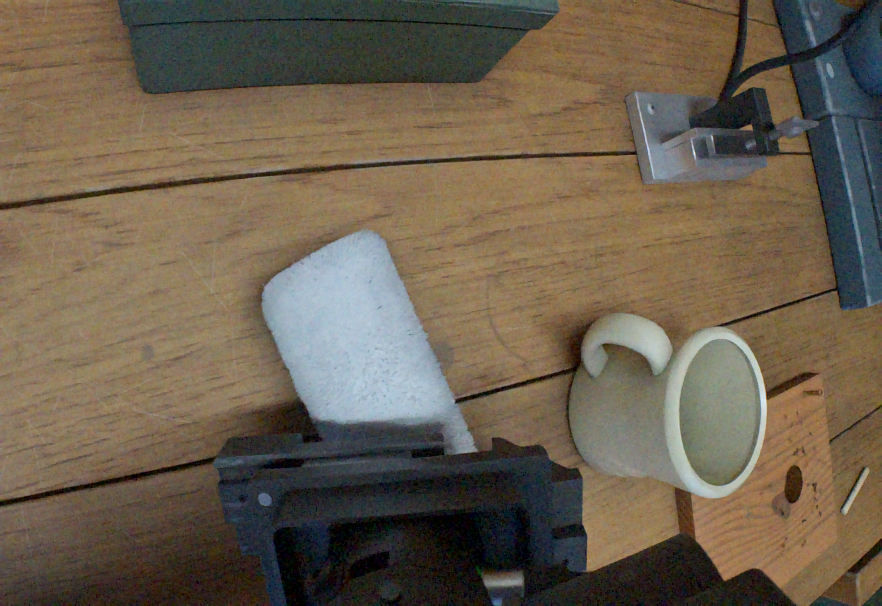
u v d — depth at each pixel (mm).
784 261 454
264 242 280
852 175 468
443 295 317
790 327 448
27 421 225
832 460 460
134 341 249
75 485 231
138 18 198
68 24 248
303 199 290
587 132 374
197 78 259
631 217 381
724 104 369
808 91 486
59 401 232
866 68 481
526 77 358
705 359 312
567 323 349
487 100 344
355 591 143
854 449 479
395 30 259
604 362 324
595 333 291
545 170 355
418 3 238
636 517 355
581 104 375
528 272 341
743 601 92
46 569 220
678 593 105
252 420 268
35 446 225
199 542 250
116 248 250
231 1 205
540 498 189
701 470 297
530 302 339
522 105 354
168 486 248
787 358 441
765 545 386
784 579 393
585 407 325
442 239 320
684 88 423
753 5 489
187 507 250
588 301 357
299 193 290
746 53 470
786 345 443
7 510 216
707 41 446
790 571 397
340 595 145
